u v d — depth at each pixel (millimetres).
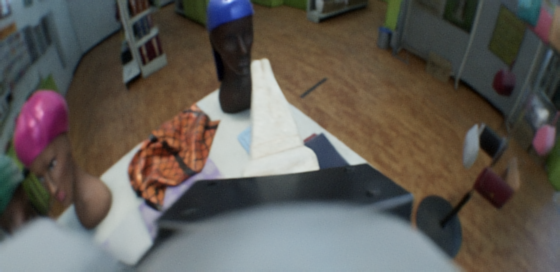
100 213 375
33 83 1172
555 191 917
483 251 922
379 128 1836
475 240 1002
